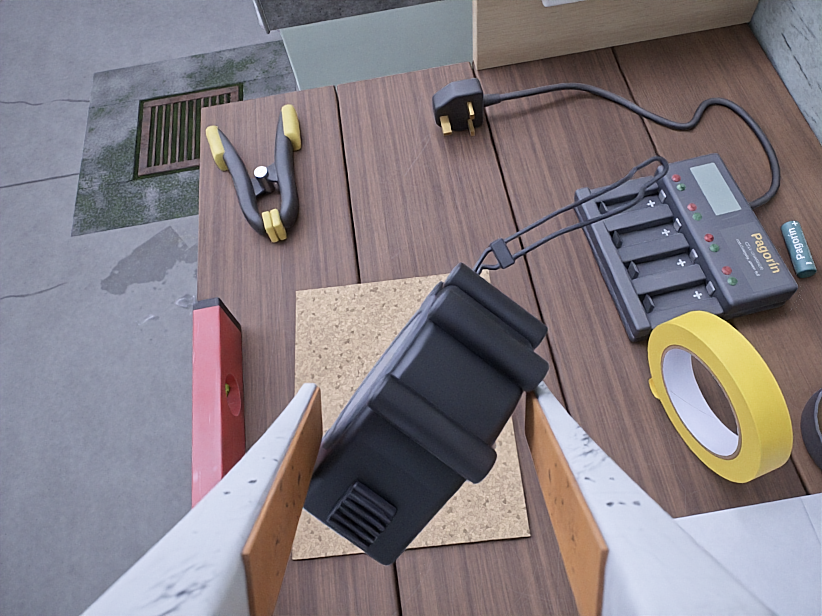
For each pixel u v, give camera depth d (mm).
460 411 150
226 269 570
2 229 1758
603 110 622
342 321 530
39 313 1616
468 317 153
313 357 517
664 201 544
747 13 650
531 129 618
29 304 1631
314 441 159
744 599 86
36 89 2022
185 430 1432
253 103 668
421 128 632
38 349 1565
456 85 589
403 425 143
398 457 151
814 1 566
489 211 577
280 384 513
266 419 499
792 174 568
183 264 1650
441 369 151
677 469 455
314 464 159
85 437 1445
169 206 1744
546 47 649
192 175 1790
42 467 1419
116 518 1351
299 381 507
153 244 1689
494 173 597
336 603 432
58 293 1640
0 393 1516
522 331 179
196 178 1784
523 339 174
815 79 583
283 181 583
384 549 158
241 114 661
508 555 438
